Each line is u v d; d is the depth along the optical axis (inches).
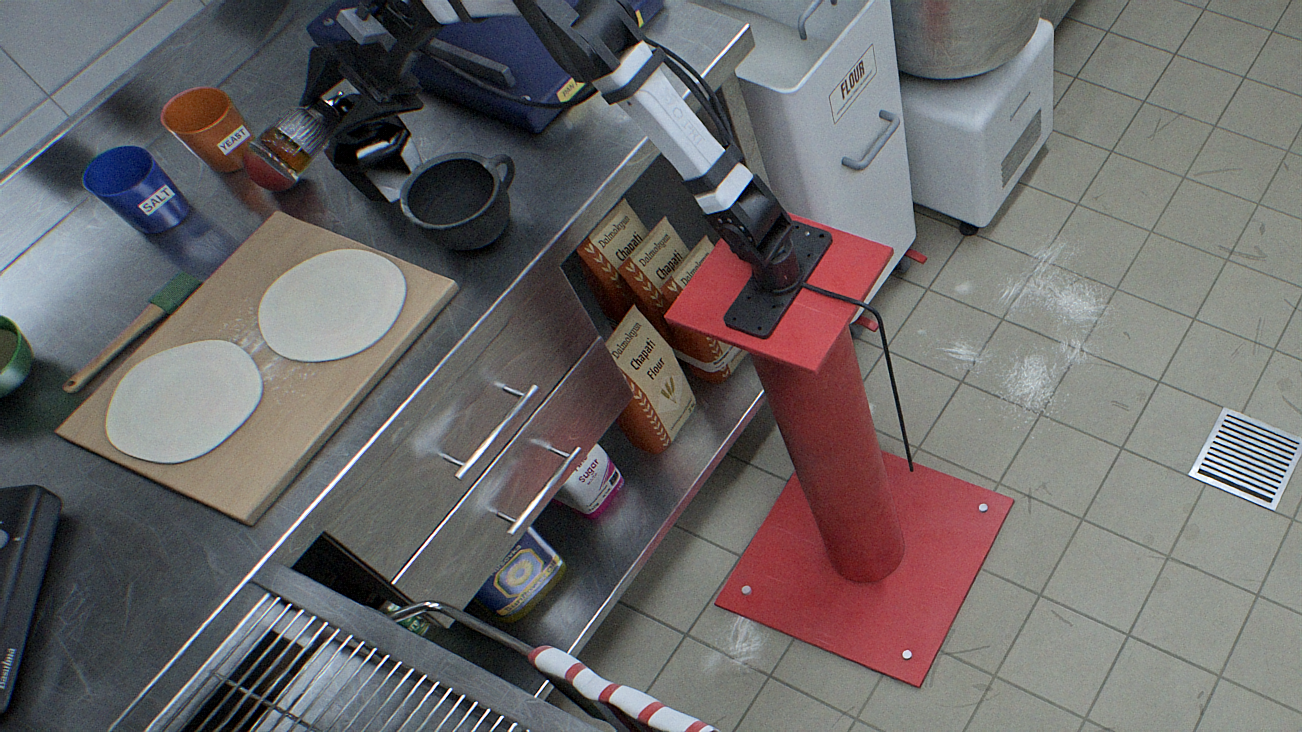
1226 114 110.14
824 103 75.13
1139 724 82.71
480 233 55.74
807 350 57.64
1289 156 107.65
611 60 48.21
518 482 63.78
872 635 85.28
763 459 92.88
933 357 97.38
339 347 53.81
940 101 91.10
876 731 82.54
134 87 59.19
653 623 86.41
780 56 82.98
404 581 58.79
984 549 88.48
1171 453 93.00
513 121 61.06
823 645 84.93
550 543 81.01
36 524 48.89
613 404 68.82
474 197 58.23
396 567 57.85
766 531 89.25
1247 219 104.17
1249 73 112.64
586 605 78.84
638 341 77.69
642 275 80.13
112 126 59.01
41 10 54.78
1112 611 86.72
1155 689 83.91
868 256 60.37
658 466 83.83
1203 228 103.71
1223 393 95.62
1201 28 115.56
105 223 58.56
